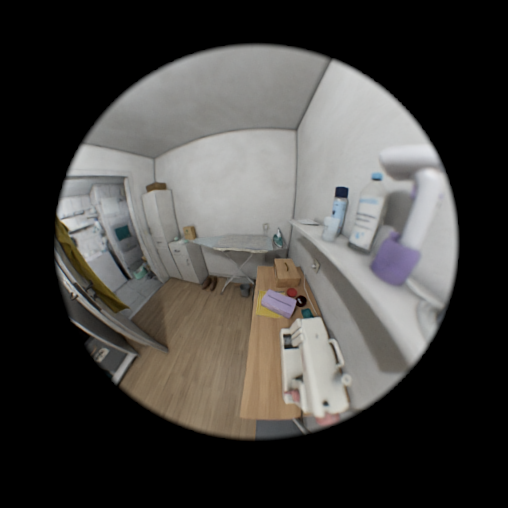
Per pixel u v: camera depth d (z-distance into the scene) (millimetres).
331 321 347
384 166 76
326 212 508
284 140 800
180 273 1450
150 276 1401
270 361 254
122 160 429
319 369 108
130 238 1215
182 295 1239
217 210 1243
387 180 130
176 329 740
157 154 812
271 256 1481
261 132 774
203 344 669
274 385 158
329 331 332
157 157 875
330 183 431
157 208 951
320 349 156
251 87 240
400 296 60
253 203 1175
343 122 187
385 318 52
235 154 919
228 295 1369
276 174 1001
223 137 815
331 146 332
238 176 1041
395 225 132
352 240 228
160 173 1002
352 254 205
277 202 1146
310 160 605
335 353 227
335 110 183
